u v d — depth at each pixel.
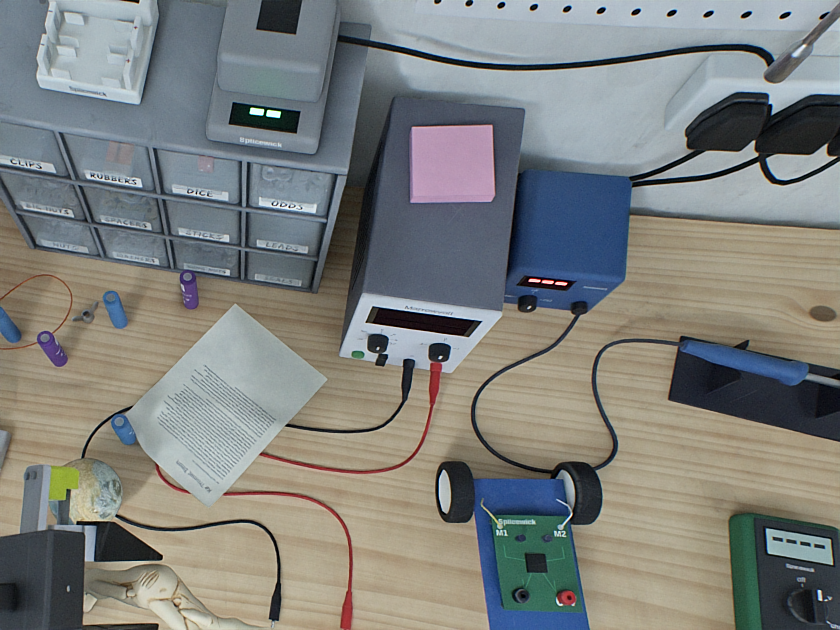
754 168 0.793
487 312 0.647
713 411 0.780
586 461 0.769
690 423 0.779
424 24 0.673
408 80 0.734
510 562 0.677
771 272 0.827
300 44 0.577
